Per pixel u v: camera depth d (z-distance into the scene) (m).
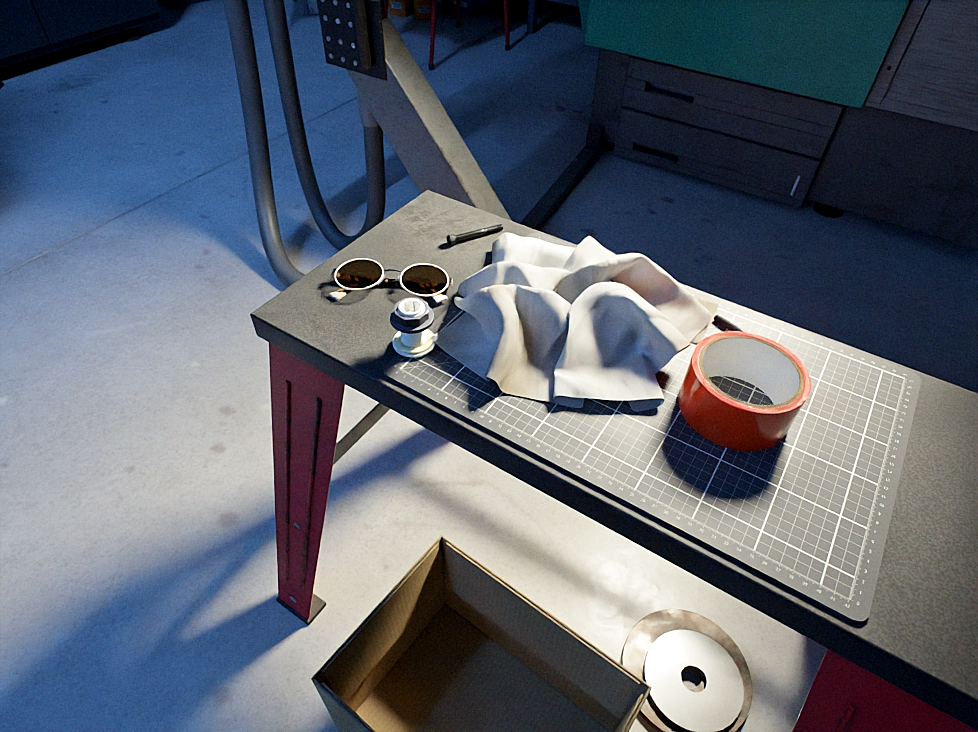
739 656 0.999
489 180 2.073
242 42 1.432
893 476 0.537
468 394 0.594
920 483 0.536
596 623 1.048
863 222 1.934
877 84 1.631
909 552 0.490
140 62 2.736
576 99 2.544
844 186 1.839
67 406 1.358
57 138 2.226
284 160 2.143
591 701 0.909
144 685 0.968
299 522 0.878
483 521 1.179
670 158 2.092
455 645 1.014
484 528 1.169
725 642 1.014
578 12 3.336
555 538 1.157
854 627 0.448
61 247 1.767
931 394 0.609
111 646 1.008
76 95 2.484
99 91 2.515
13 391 1.386
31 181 2.016
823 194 1.884
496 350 0.589
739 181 1.981
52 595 1.065
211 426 1.327
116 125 2.306
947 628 0.449
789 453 0.552
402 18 3.215
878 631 0.446
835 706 0.503
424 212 0.822
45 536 1.141
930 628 0.448
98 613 1.044
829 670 0.489
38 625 1.029
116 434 1.307
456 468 1.263
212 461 1.264
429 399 0.592
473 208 0.831
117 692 0.960
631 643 1.010
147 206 1.924
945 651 0.437
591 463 0.541
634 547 1.147
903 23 1.529
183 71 2.674
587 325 0.623
